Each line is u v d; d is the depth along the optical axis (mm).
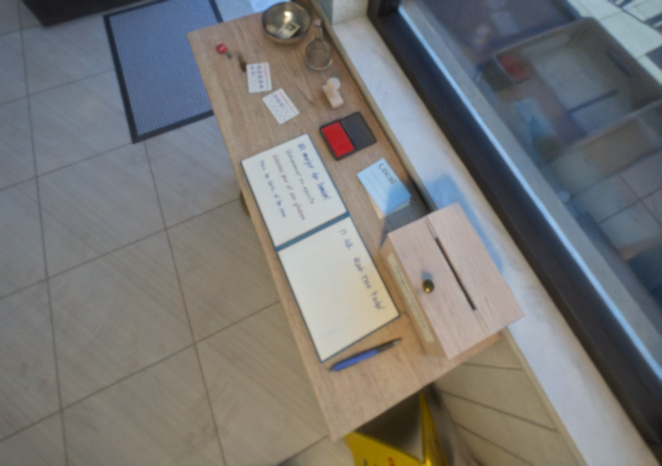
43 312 1551
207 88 1028
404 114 968
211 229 1739
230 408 1431
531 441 832
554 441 737
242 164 920
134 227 1726
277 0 2434
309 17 1101
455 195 873
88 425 1388
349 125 992
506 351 790
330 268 812
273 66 1073
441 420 1444
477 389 1030
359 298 787
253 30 1132
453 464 1385
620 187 1933
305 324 770
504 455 1016
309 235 847
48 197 1772
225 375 1479
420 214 892
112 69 2125
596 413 689
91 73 2106
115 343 1512
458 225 724
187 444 1376
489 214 855
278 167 919
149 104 2025
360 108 1021
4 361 1467
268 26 1119
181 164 1880
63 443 1362
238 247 1707
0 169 1824
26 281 1601
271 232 843
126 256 1667
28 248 1663
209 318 1569
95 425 1389
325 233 847
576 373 717
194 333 1541
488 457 1148
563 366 722
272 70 1066
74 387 1439
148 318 1558
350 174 931
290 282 796
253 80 1045
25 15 2278
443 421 1443
